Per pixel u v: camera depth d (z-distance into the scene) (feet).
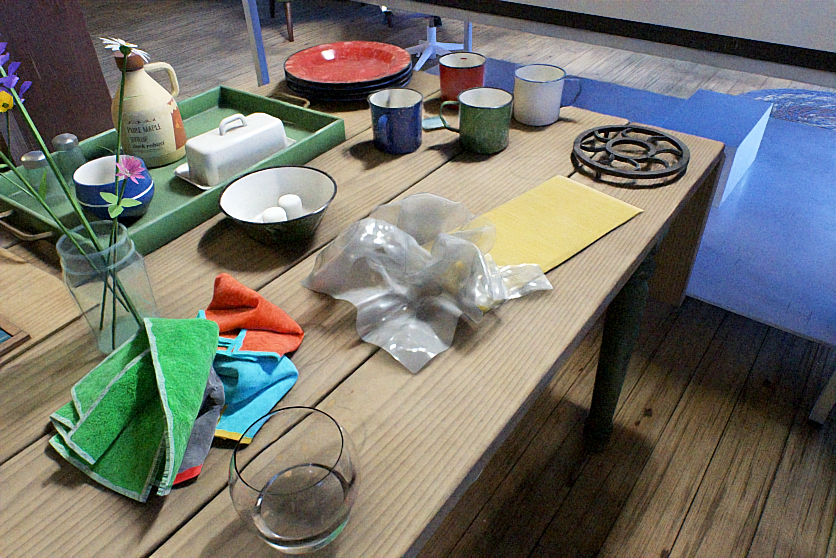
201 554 1.591
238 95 3.811
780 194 6.232
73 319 2.316
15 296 2.427
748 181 6.454
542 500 4.427
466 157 3.305
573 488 4.497
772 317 4.788
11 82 1.867
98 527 1.657
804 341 5.628
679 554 4.089
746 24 3.718
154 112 3.110
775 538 4.159
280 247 2.680
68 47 8.599
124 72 1.944
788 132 7.345
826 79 3.656
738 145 5.702
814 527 4.214
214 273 2.543
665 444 4.780
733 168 5.876
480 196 2.979
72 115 8.961
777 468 4.588
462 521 4.314
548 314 2.291
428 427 1.894
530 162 3.241
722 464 4.625
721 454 4.695
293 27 13.901
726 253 5.463
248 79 11.348
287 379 2.017
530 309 2.316
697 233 3.783
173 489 1.743
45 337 2.245
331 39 13.129
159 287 2.478
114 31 14.008
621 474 4.579
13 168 1.551
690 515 4.307
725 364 5.428
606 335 4.036
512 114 3.737
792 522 4.247
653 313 5.982
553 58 11.832
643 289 3.762
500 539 4.203
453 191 3.023
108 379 1.921
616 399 4.369
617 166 3.184
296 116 3.608
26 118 1.920
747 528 4.220
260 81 6.911
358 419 1.925
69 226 2.819
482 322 2.266
